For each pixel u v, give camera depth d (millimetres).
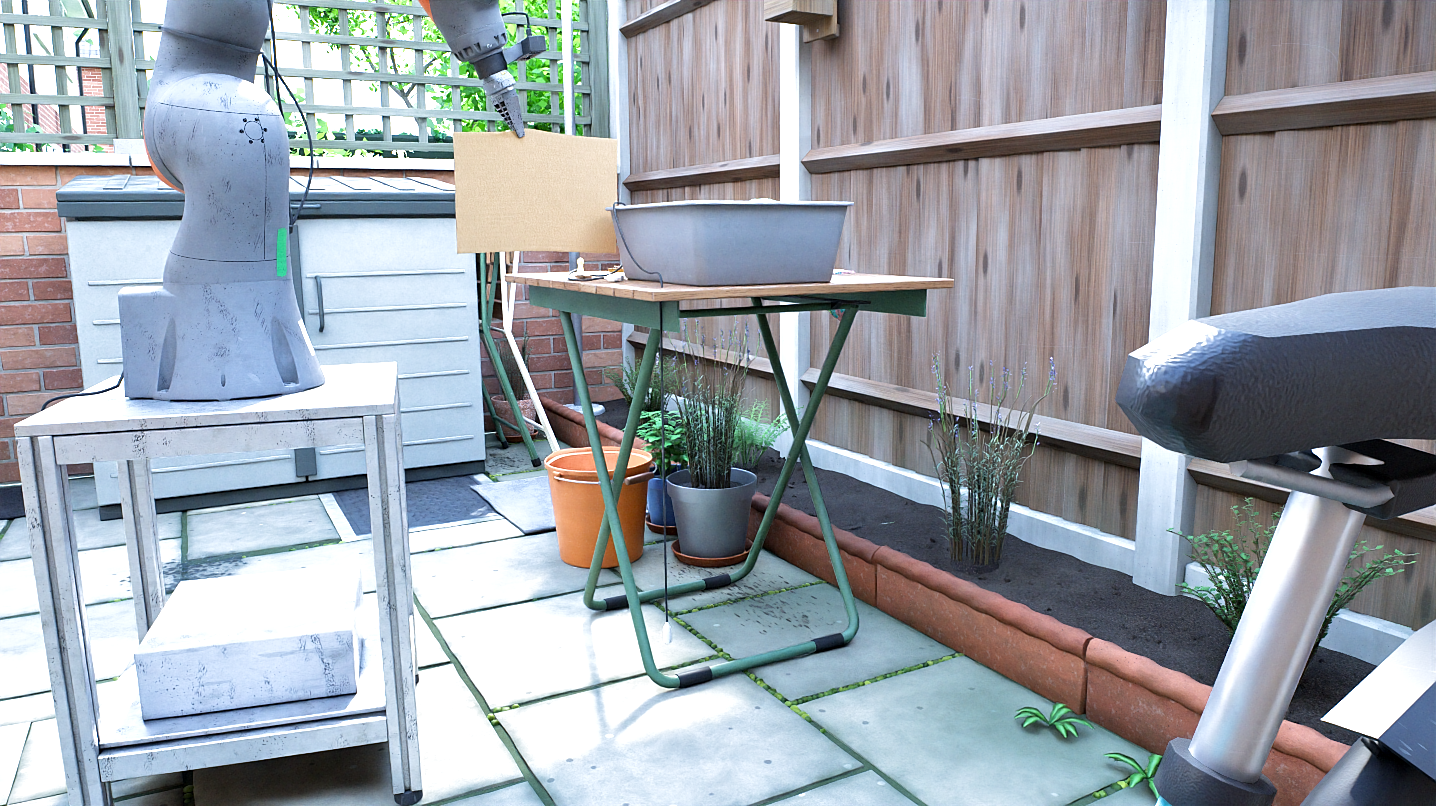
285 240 1368
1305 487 296
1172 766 351
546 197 1757
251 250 1317
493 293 3225
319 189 2907
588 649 1891
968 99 2338
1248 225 1747
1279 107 1633
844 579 1942
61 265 3152
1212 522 1863
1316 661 1605
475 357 3199
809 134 2917
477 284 3307
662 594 2137
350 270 2969
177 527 2693
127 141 3242
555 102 4003
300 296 2898
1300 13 1623
